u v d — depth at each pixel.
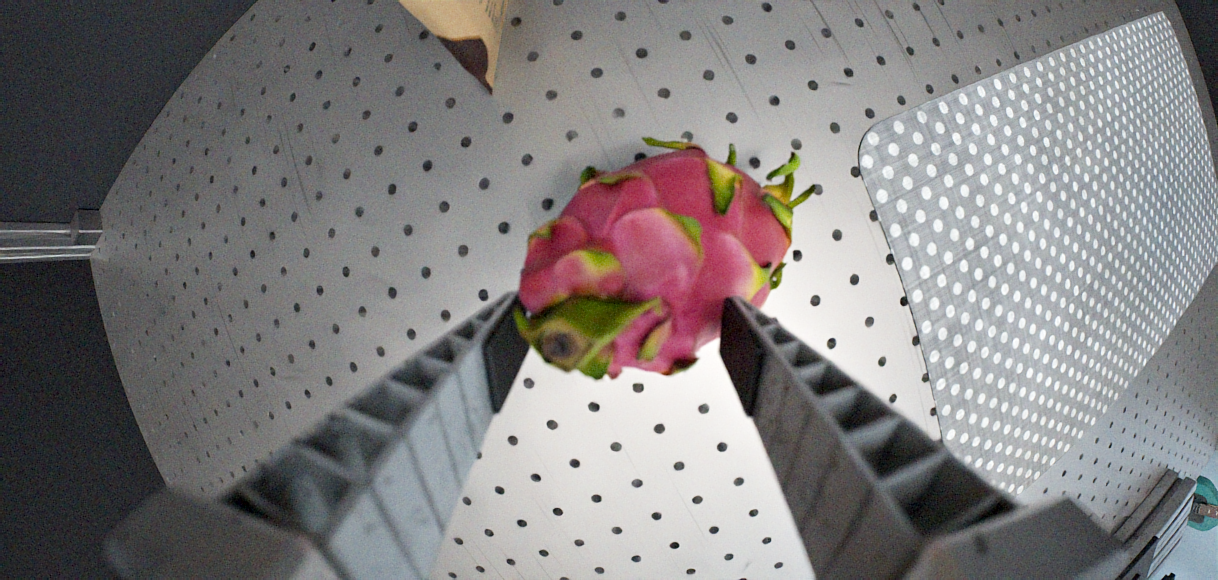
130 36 0.110
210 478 0.200
